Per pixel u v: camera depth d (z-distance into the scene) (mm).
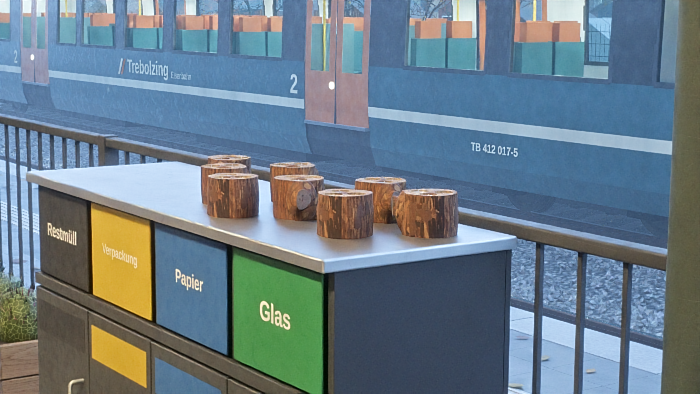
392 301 2298
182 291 2684
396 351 2317
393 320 2305
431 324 2355
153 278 3168
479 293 2410
